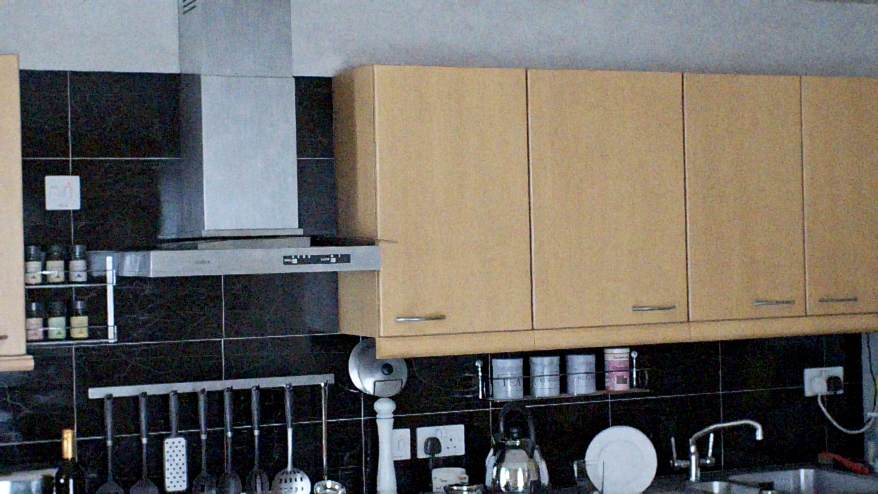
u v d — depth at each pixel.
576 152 4.231
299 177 4.239
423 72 4.049
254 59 3.951
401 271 4.019
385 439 4.271
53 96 3.974
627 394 4.651
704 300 4.393
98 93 4.020
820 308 4.555
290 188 3.983
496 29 4.497
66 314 3.982
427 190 4.050
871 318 4.625
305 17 4.261
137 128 4.060
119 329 4.037
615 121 4.281
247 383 4.169
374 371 4.231
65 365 3.980
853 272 4.605
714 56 4.799
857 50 5.021
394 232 4.012
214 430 4.137
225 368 4.150
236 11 3.933
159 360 4.078
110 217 4.030
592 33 4.625
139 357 4.057
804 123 4.538
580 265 4.232
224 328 4.151
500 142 4.138
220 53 3.915
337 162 4.265
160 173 4.084
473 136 4.106
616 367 4.539
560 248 4.208
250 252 3.791
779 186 4.500
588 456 4.318
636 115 4.308
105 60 4.038
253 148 3.944
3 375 3.917
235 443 4.160
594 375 4.506
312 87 4.257
